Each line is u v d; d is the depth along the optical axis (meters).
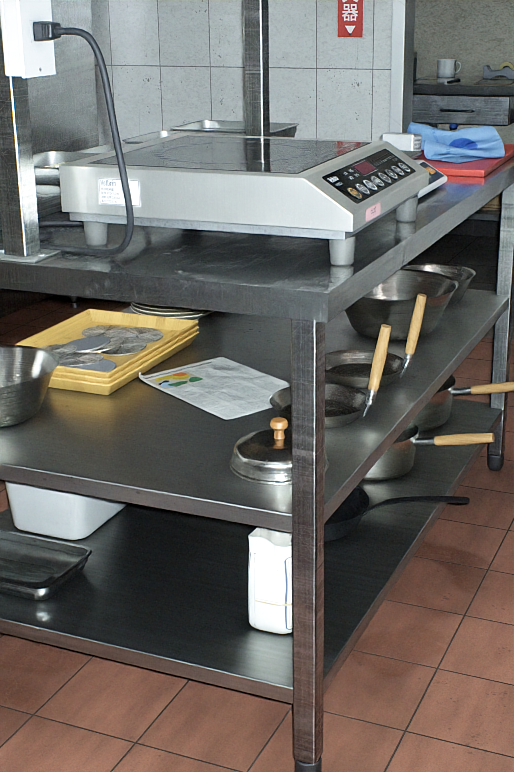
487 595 2.329
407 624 2.229
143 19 4.097
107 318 2.492
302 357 1.555
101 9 4.151
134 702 2.000
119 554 2.157
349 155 1.772
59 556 2.133
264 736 1.905
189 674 1.815
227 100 4.063
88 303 4.508
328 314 1.494
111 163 1.725
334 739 1.894
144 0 4.072
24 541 2.163
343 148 1.841
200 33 4.026
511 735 1.897
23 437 1.941
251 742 1.890
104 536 2.228
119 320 2.480
